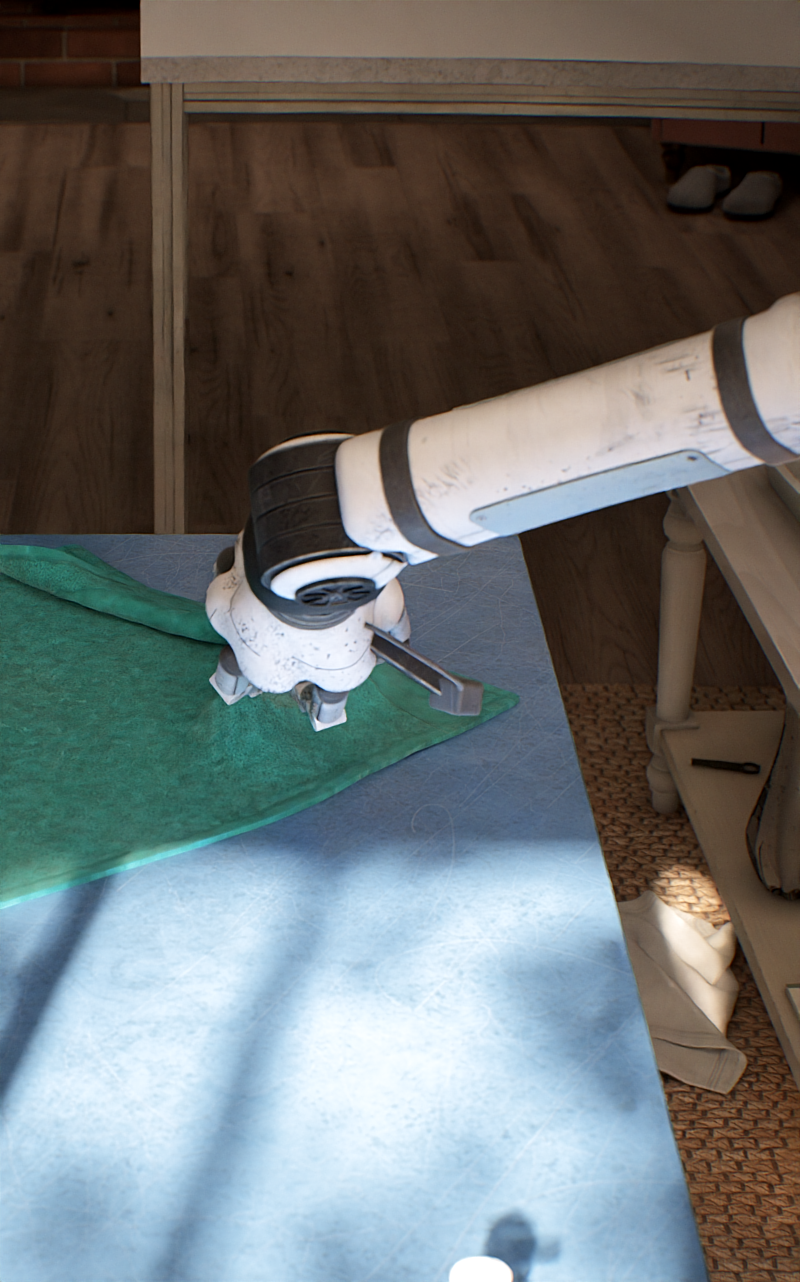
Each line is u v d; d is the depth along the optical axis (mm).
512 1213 1195
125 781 1575
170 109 3114
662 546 4088
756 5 3029
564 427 1238
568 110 3104
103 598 1787
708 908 3048
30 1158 1236
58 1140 1250
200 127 6663
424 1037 1329
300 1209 1200
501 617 1801
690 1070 2736
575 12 3036
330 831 1526
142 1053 1317
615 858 3160
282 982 1377
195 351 4967
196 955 1402
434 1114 1268
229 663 1486
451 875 1479
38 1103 1278
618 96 3095
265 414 4640
